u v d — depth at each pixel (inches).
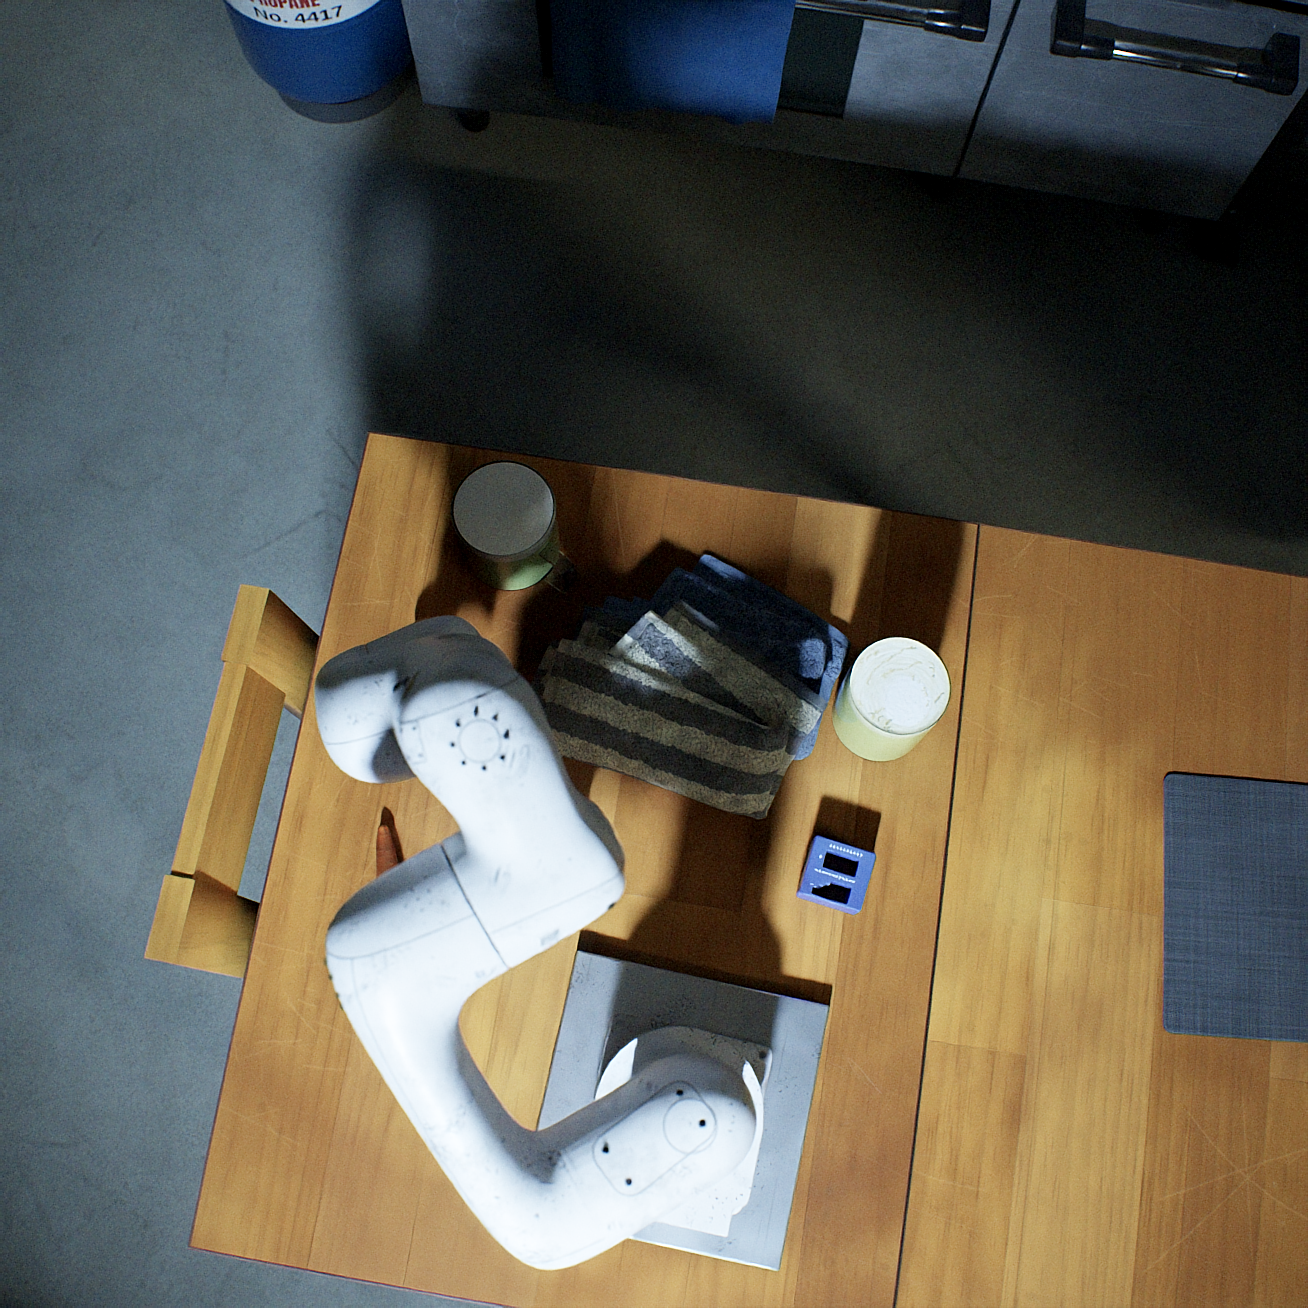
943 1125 43.72
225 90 89.21
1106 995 44.85
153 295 85.06
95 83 89.33
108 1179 71.22
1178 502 82.22
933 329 85.03
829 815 46.33
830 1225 42.87
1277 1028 44.52
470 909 29.41
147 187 87.16
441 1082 30.11
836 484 82.18
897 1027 44.52
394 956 29.18
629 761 45.43
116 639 79.09
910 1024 44.55
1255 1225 42.95
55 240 86.08
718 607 47.42
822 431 83.08
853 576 48.58
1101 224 87.27
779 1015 44.00
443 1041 30.21
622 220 86.79
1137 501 82.19
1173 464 82.88
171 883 41.85
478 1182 30.96
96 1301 69.57
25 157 87.75
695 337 84.64
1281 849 46.10
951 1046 44.38
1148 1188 43.24
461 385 83.59
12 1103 72.15
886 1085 44.03
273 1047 44.09
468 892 29.48
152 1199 71.00
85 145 88.01
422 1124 30.59
